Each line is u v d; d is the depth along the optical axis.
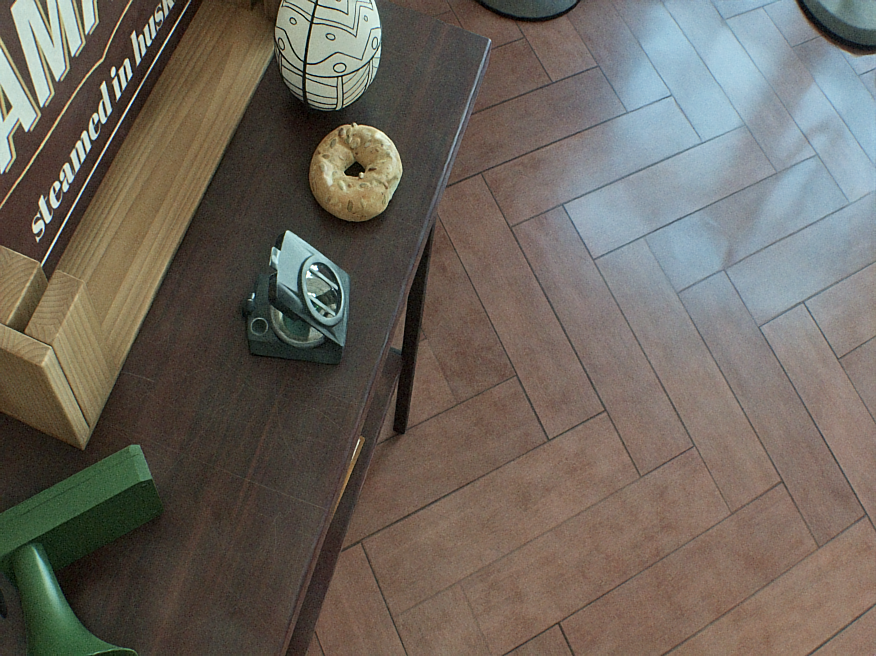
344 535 1.328
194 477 0.755
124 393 0.779
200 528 0.738
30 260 0.676
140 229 0.840
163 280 0.829
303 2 0.825
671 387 1.761
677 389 1.761
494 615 1.542
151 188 0.860
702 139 2.034
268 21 0.963
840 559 1.646
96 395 0.749
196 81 0.919
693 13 2.204
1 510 0.724
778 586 1.613
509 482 1.646
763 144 2.050
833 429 1.760
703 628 1.568
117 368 0.780
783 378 1.796
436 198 0.901
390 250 0.868
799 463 1.721
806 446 1.738
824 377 1.808
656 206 1.940
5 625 0.686
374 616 1.521
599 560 1.602
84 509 0.666
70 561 0.710
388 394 1.427
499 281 1.820
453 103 0.951
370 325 0.832
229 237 0.856
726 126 2.059
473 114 1.992
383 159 0.880
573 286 1.834
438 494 1.623
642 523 1.639
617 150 1.993
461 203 1.889
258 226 0.864
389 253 0.866
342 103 0.886
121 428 0.766
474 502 1.623
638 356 1.782
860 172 2.050
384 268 0.859
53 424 0.729
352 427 0.790
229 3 0.967
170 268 0.835
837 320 1.869
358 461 1.376
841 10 2.222
